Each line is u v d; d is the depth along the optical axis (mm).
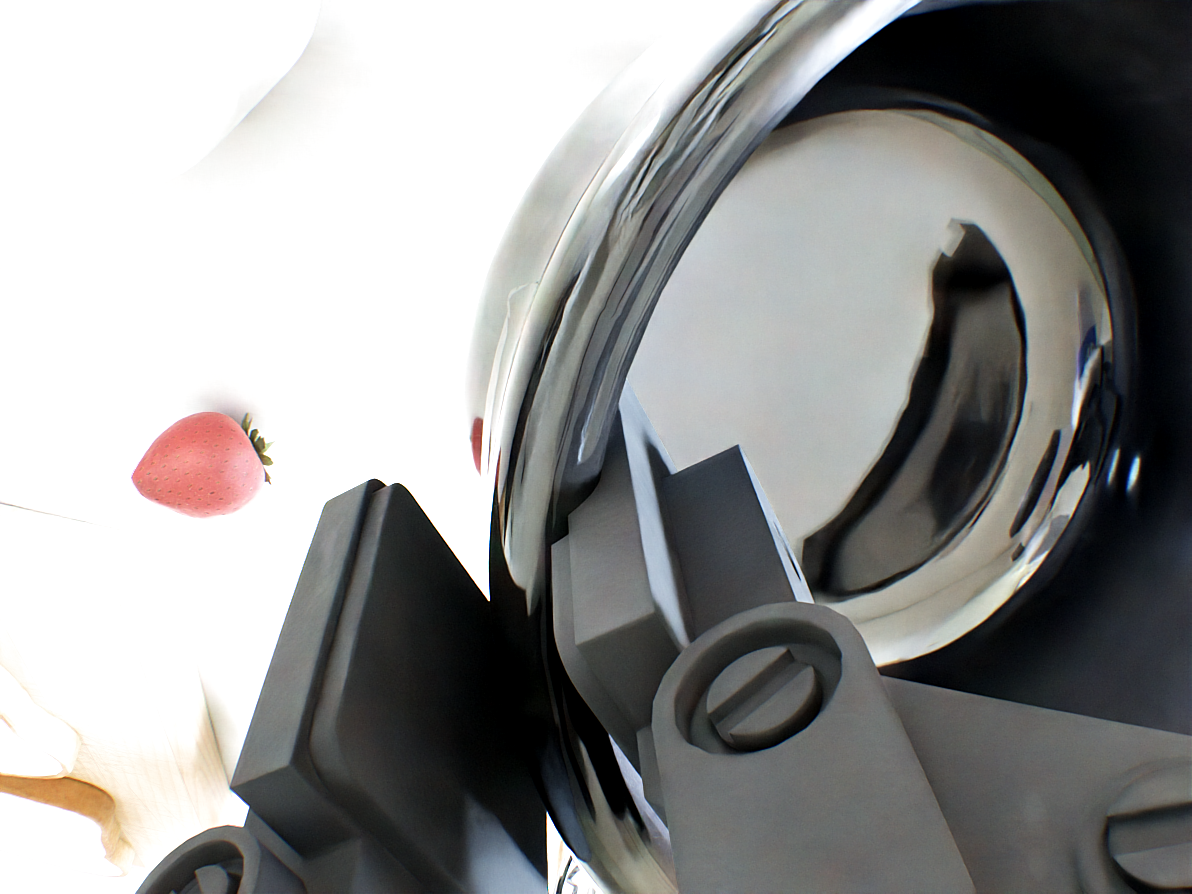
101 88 124
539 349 68
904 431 150
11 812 371
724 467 80
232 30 119
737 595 67
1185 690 128
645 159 64
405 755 71
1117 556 147
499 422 75
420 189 165
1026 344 151
